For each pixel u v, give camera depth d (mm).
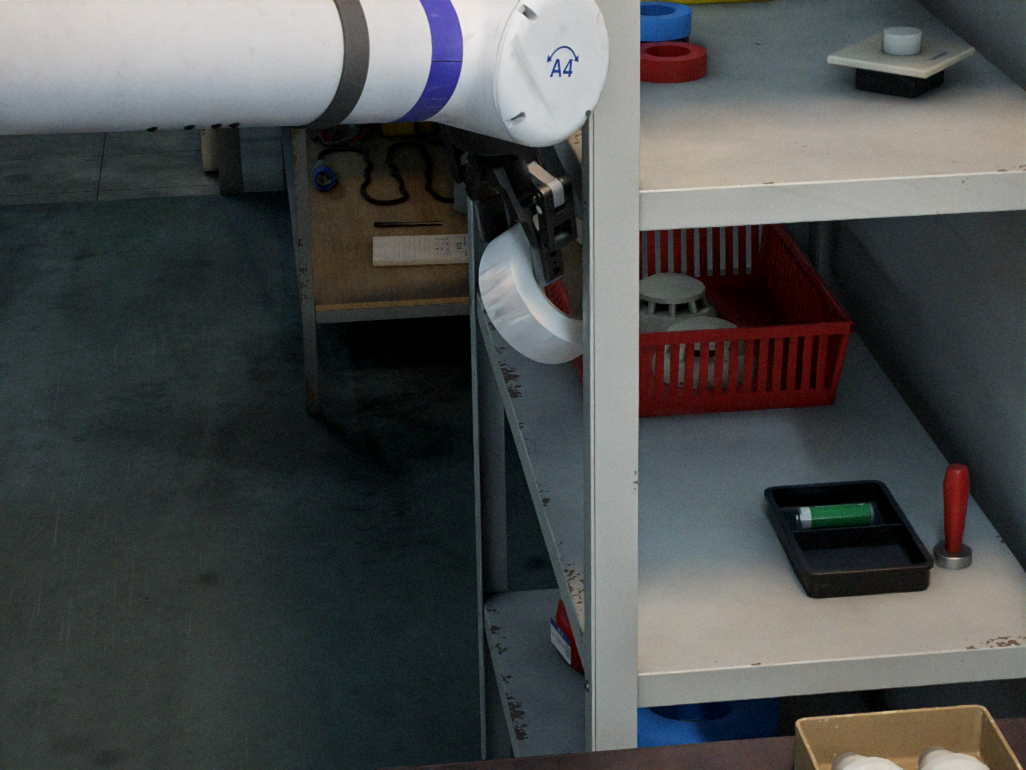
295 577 3851
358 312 4403
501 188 1698
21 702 3492
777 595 1886
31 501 4135
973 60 1930
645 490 2071
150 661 3600
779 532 1970
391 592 3797
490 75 1371
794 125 1766
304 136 4261
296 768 3311
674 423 2206
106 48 1189
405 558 3908
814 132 1748
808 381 2222
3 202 5699
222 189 5729
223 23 1244
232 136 5681
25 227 5522
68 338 4858
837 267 2576
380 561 3900
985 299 2059
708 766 1708
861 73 1845
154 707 3473
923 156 1689
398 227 4796
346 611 3740
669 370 2281
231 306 5016
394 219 4844
